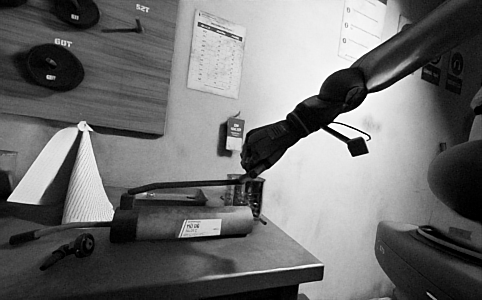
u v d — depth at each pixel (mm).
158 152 643
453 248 232
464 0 237
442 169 254
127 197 281
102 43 552
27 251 236
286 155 820
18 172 524
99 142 583
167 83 619
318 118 301
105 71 559
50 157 324
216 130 707
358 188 987
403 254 253
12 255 226
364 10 910
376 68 266
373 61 269
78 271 213
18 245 246
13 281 188
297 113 317
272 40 758
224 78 700
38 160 311
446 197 254
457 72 1218
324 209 917
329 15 845
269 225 429
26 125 523
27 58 472
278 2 756
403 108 1064
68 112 536
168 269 235
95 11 523
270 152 324
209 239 327
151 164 638
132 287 201
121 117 582
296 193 853
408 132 1095
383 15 956
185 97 660
